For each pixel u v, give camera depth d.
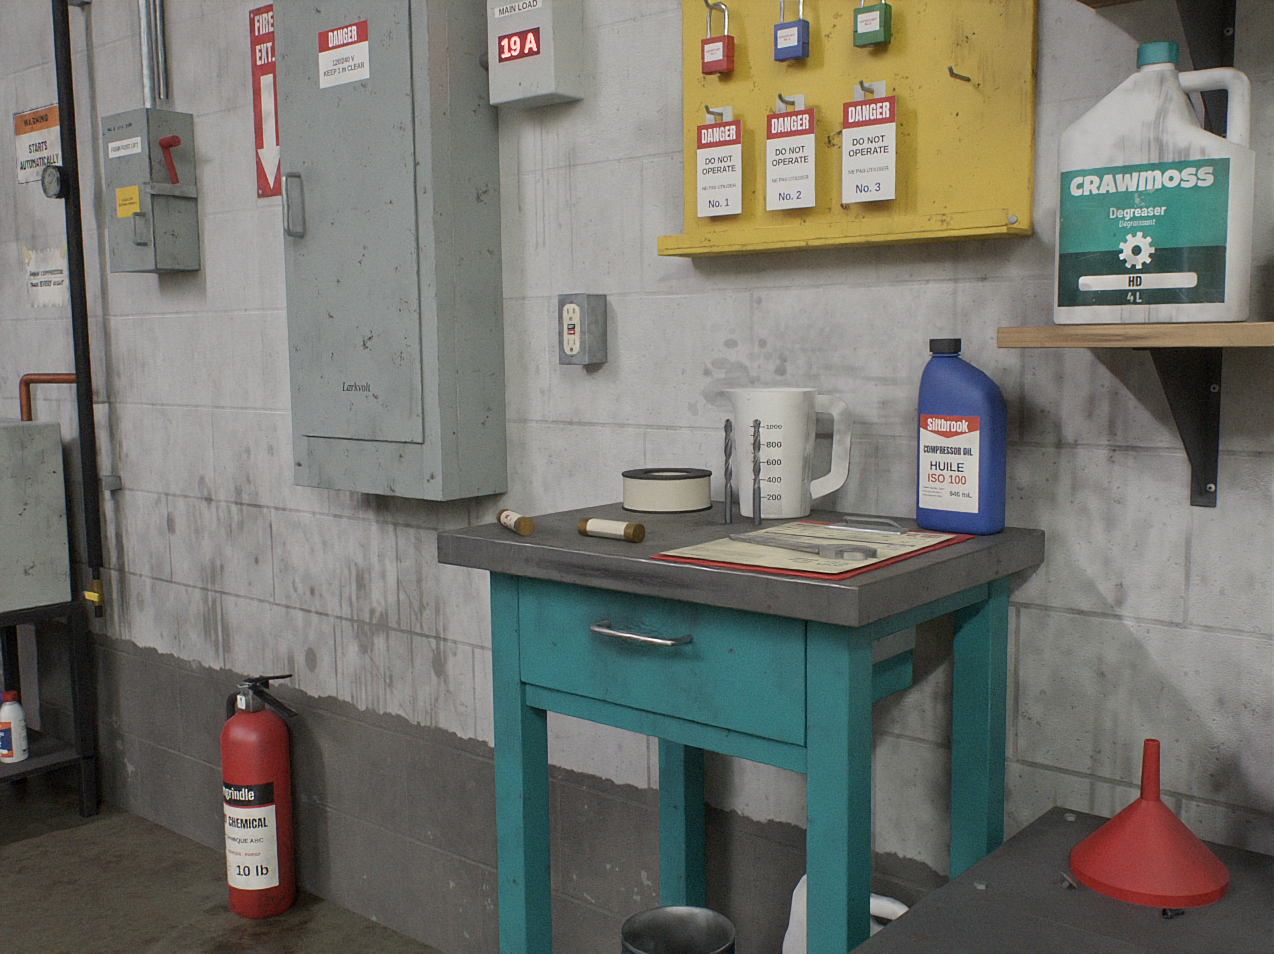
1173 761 1.479
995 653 1.543
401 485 2.103
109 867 2.793
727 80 1.770
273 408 2.569
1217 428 1.409
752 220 1.766
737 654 1.365
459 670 2.279
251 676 2.717
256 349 2.587
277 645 2.642
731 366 1.830
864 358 1.689
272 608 2.641
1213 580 1.431
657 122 1.873
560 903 2.169
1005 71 1.514
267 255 2.531
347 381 2.157
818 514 1.692
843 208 1.672
